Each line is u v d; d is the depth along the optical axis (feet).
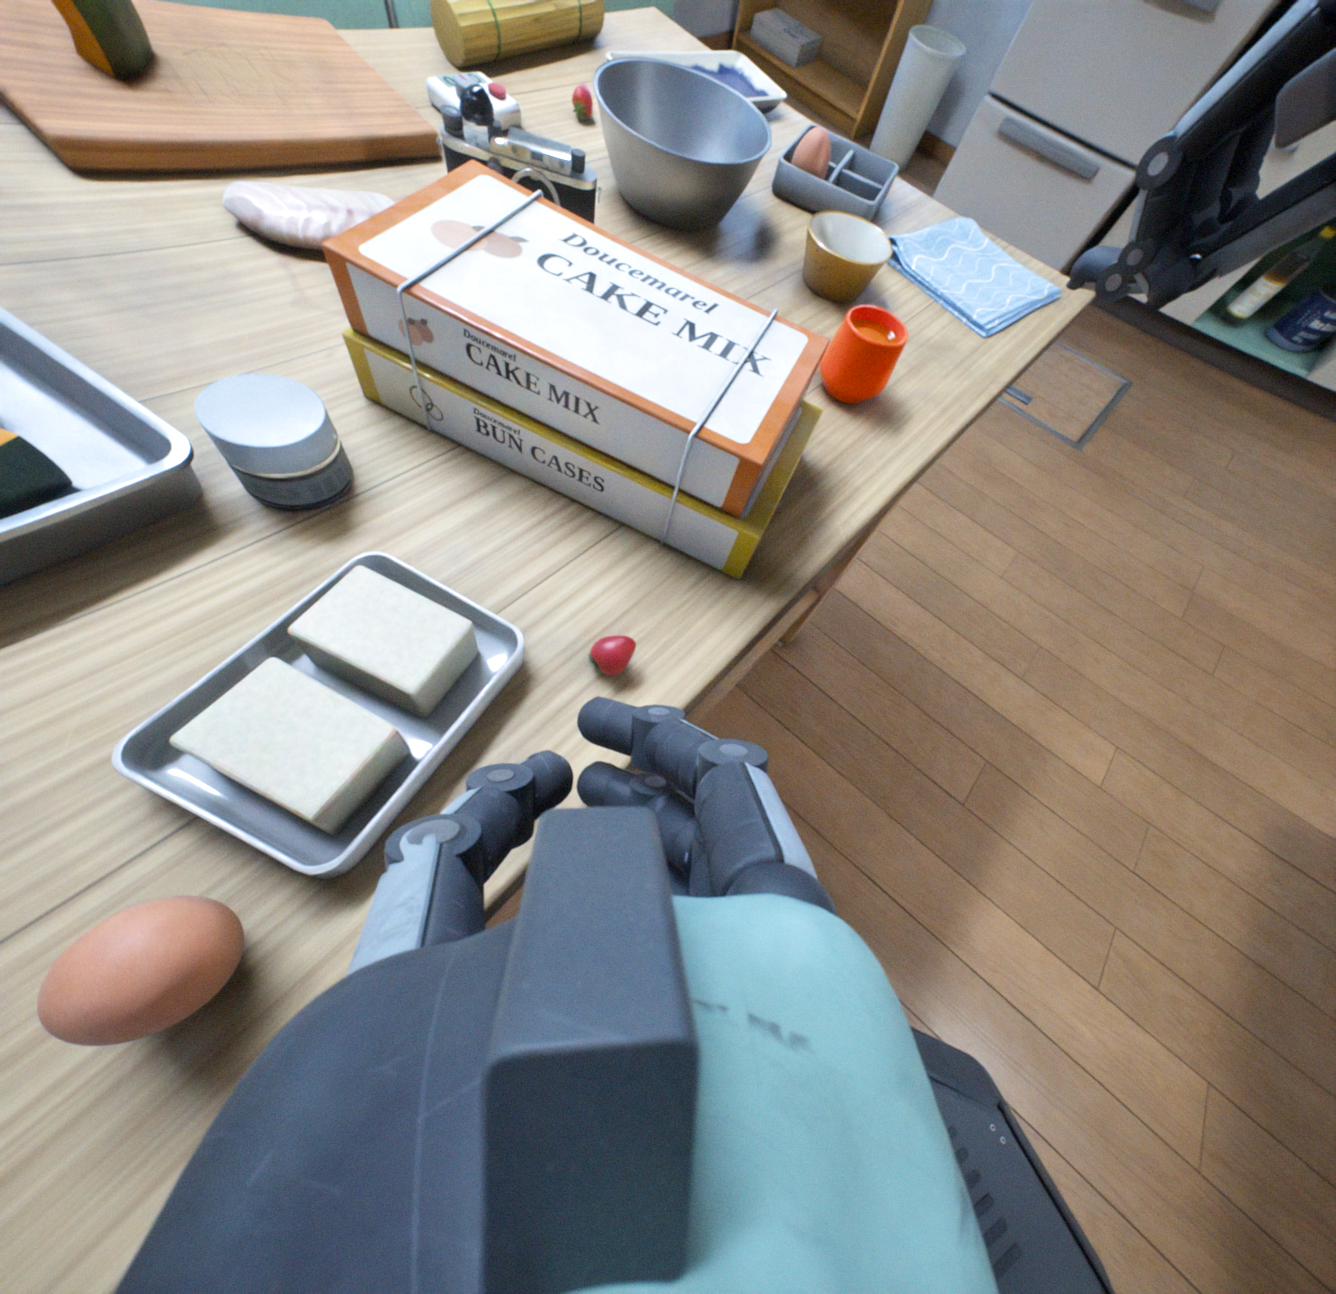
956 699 4.850
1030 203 8.240
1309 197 0.893
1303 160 7.258
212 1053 0.765
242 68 1.751
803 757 4.278
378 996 0.220
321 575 1.117
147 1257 0.187
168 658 0.986
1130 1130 3.556
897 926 3.815
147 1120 0.733
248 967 0.809
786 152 2.284
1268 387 8.498
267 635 0.967
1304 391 8.352
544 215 1.330
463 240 1.216
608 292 1.244
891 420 1.773
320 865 0.816
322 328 1.443
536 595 1.197
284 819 0.889
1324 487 7.547
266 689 0.866
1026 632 5.405
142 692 0.953
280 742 0.834
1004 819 4.380
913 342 2.019
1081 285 1.148
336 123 1.749
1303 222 0.911
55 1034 0.638
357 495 1.225
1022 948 3.925
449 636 0.970
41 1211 0.696
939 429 1.800
